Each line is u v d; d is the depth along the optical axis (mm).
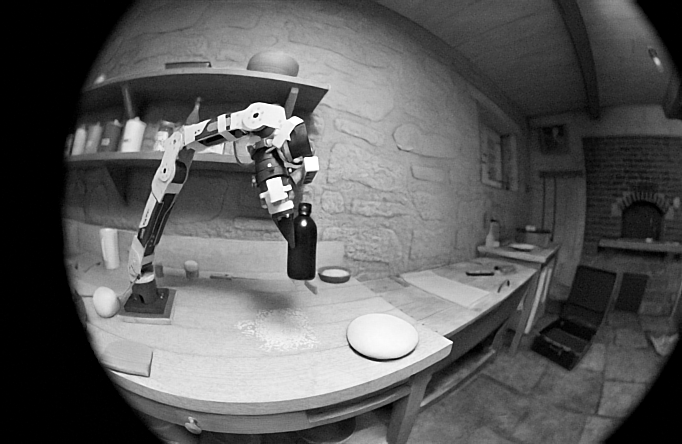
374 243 1098
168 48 367
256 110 304
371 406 324
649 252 812
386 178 1132
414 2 1009
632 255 1066
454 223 1477
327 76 909
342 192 1003
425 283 967
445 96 1394
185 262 502
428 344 409
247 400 164
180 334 229
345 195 1012
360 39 995
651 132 722
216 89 525
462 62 1572
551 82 1528
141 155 301
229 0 489
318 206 939
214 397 133
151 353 115
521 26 952
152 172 468
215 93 551
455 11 1032
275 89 627
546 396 590
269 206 282
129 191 383
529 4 681
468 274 1085
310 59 847
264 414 173
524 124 2476
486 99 1765
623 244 1142
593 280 1143
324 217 957
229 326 348
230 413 134
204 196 634
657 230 762
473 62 1674
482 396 809
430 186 1324
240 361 250
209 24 478
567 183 2049
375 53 1050
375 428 525
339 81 947
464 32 1260
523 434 372
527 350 1181
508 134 2337
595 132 1584
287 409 195
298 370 281
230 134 314
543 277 1382
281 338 370
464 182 1515
